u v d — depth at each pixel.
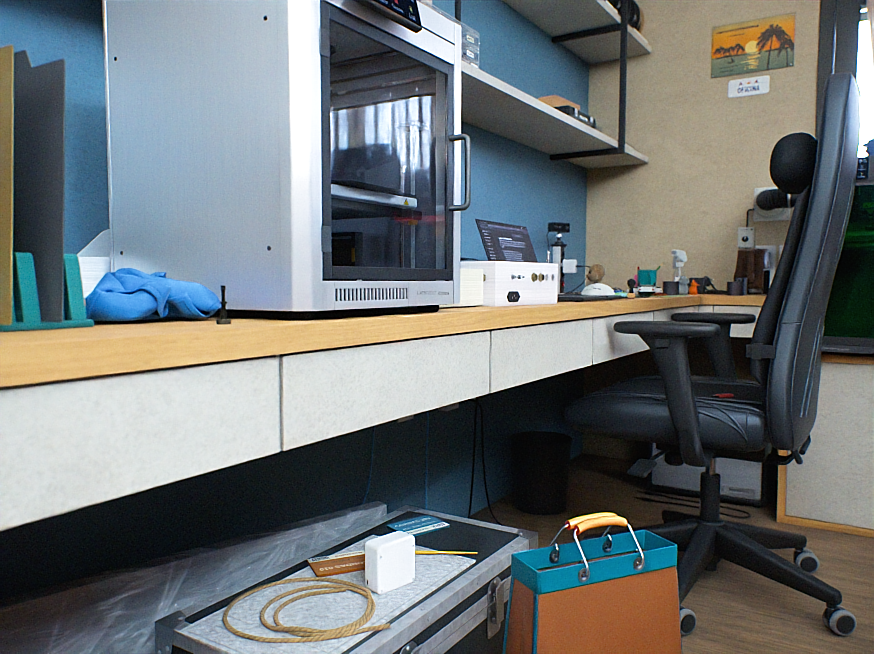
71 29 1.240
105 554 1.331
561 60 3.036
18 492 0.565
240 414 0.755
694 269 3.105
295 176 0.852
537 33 2.825
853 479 2.336
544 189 2.940
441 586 1.167
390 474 2.093
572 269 2.822
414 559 1.170
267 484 1.674
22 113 0.734
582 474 3.054
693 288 2.718
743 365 3.020
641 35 3.030
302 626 1.023
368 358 0.939
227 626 1.012
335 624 1.029
